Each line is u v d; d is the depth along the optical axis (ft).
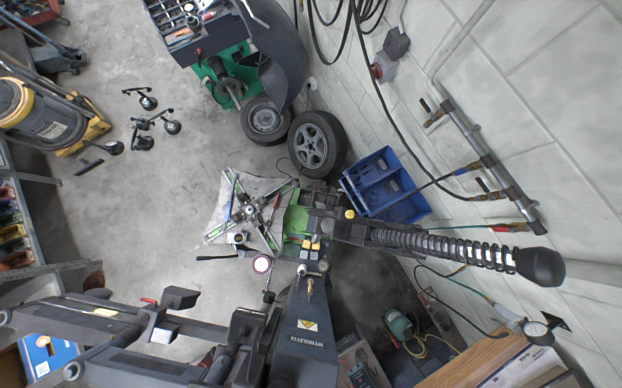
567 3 1.368
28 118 5.888
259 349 1.946
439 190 3.545
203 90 8.017
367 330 6.532
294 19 5.389
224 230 4.664
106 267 6.821
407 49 2.698
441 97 2.384
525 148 2.026
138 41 8.397
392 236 2.155
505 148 2.199
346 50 3.956
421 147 3.410
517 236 2.610
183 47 5.058
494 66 1.922
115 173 7.397
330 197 5.328
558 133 1.743
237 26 5.272
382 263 6.901
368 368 5.339
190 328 2.393
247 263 6.873
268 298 2.599
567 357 2.500
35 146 6.808
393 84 3.255
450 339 5.149
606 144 1.527
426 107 2.572
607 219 1.736
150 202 7.218
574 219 1.954
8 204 5.867
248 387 1.555
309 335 2.295
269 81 6.881
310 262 4.959
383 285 6.777
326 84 5.636
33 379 4.398
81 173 7.329
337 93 5.289
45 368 4.601
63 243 6.949
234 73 6.599
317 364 1.898
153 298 6.660
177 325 2.332
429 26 2.276
